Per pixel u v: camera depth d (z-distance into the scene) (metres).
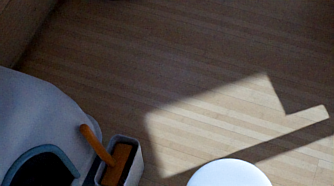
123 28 1.549
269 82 1.409
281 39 1.479
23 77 1.025
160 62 1.474
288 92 1.388
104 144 1.355
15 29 1.454
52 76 1.481
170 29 1.531
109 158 1.183
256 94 1.393
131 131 1.368
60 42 1.542
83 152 1.144
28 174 1.257
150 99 1.414
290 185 1.254
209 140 1.336
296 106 1.364
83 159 1.151
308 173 1.266
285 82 1.405
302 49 1.456
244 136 1.333
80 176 1.141
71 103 1.090
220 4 1.564
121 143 1.234
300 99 1.374
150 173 1.303
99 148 1.141
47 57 1.518
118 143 1.235
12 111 0.965
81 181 1.147
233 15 1.539
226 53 1.470
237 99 1.391
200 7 1.565
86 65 1.491
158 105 1.402
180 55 1.480
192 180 0.989
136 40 1.521
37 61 1.513
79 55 1.511
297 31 1.489
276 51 1.459
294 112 1.356
